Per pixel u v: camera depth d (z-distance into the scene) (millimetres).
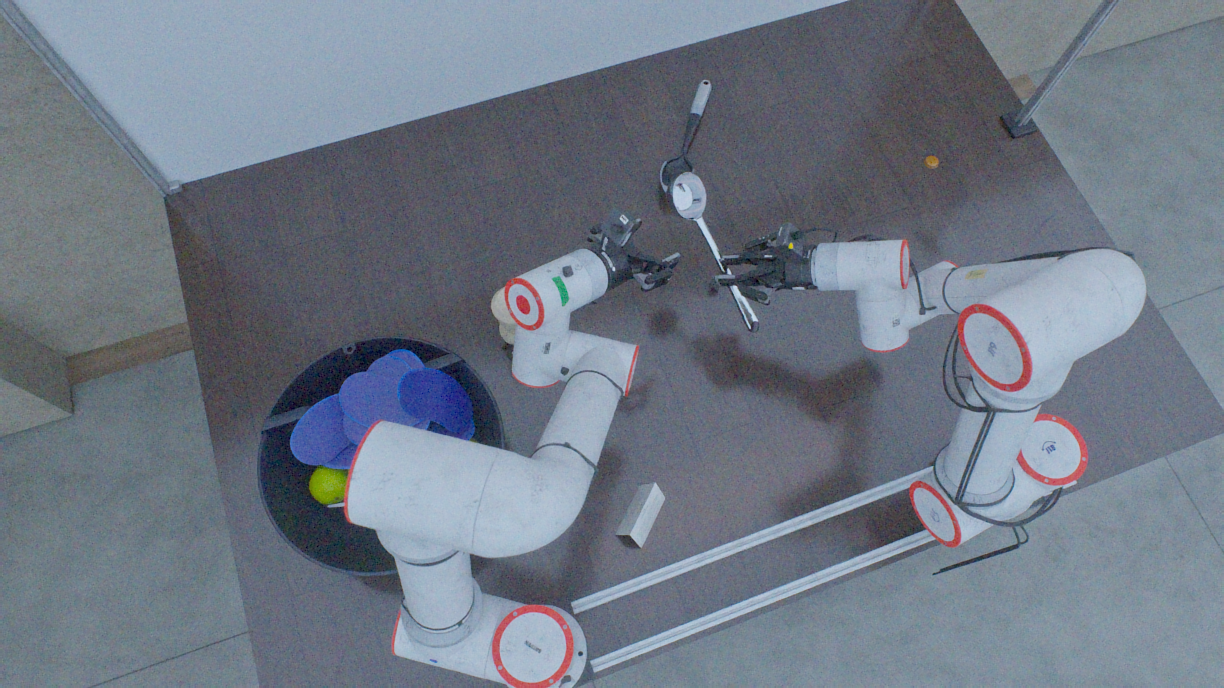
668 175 1749
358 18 1501
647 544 1473
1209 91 2972
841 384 1596
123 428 2405
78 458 2370
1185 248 2729
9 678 2153
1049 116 2911
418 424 1384
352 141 1769
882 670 2220
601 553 1465
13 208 1871
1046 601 2299
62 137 1741
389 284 1647
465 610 1135
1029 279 998
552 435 993
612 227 1200
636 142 1788
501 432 1370
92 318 2341
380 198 1719
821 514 1485
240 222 1689
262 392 1557
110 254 2124
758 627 2252
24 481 2341
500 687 1380
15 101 1624
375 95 1687
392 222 1699
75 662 2171
